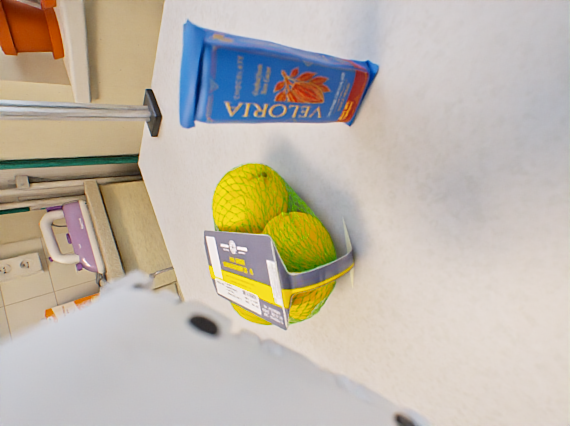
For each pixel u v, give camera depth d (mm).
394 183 168
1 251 1082
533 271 125
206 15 292
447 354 165
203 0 290
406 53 146
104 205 949
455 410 169
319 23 185
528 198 121
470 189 137
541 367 130
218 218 223
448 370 167
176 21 350
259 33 233
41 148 894
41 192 1079
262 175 212
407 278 175
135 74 776
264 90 120
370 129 172
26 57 696
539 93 111
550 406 131
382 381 211
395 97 156
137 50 712
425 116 146
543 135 113
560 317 121
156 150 541
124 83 789
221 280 239
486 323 145
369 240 191
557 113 108
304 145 221
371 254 193
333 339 245
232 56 104
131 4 607
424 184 154
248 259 192
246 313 237
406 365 190
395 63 152
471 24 123
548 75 108
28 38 629
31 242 1141
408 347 186
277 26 215
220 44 101
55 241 934
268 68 115
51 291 1117
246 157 291
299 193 238
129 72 763
